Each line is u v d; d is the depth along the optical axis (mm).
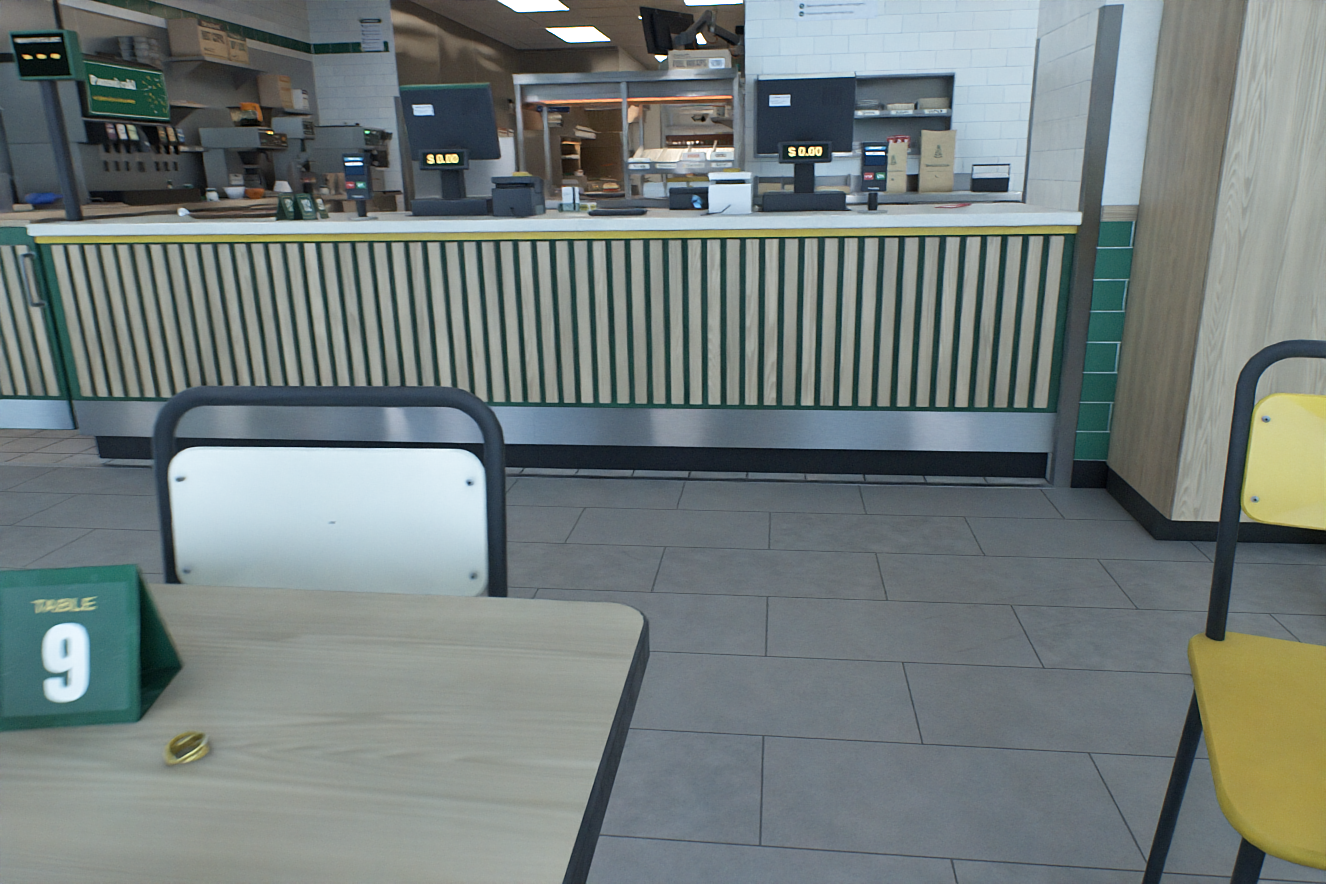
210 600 687
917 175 5434
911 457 3189
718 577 2437
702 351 3126
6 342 3431
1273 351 1102
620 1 9344
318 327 3250
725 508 2933
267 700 554
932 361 3042
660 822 1522
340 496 971
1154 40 2661
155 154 5907
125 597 537
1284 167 2235
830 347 3052
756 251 2993
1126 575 2398
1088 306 2889
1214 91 2302
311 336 3276
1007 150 5374
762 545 2639
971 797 1567
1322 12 2134
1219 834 1467
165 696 560
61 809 461
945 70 5294
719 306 3058
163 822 450
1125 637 2084
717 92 4875
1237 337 2358
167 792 472
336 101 8927
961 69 5282
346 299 3208
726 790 1598
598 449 3320
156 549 2691
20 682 529
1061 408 2991
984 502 2939
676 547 2637
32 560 2627
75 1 5869
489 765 489
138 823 450
